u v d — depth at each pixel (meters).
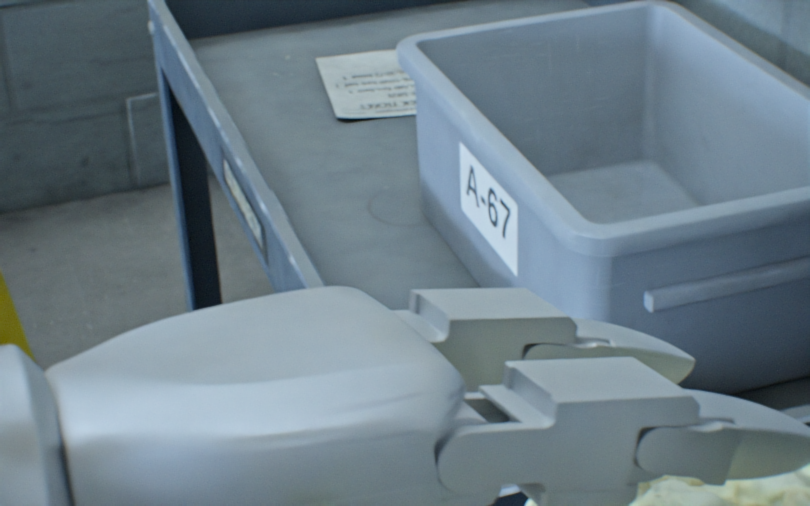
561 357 0.364
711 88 0.909
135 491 0.282
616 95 0.979
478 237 0.853
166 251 2.634
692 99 0.936
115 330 2.395
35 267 2.598
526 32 0.936
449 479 0.293
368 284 0.882
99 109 2.764
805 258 0.729
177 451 0.280
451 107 0.820
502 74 0.944
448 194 0.895
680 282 0.713
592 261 0.695
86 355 0.314
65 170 2.796
